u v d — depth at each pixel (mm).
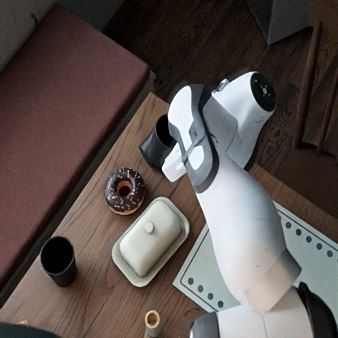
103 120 2012
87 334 1413
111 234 1511
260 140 2487
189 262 1468
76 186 1980
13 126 2016
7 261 1825
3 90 2076
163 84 2618
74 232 1518
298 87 2584
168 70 2647
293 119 2521
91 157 1988
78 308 1438
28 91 2071
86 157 1966
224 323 848
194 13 2769
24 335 538
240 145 1141
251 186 948
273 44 2681
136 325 1416
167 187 1558
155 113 1650
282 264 850
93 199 1552
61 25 2181
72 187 1958
